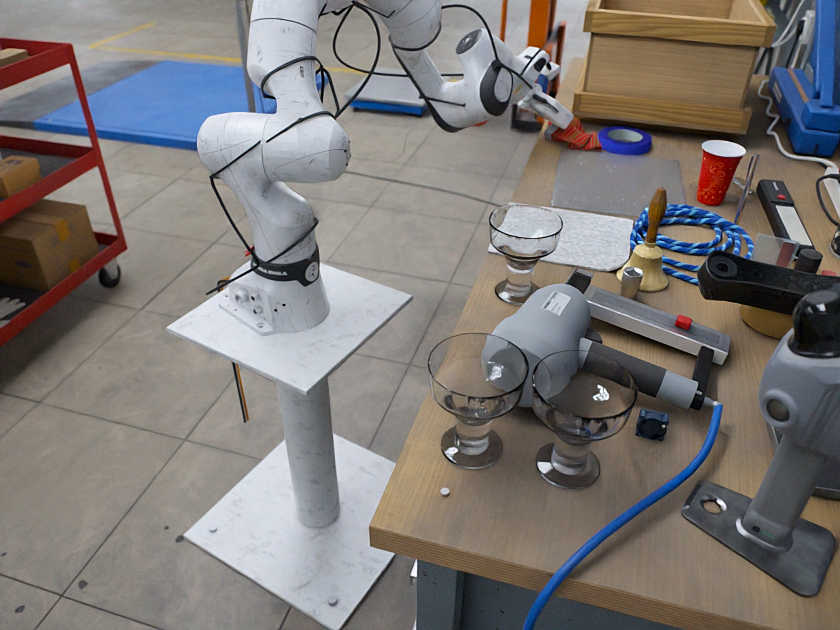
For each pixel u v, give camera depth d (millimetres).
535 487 745
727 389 880
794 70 1882
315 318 1274
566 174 1426
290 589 1498
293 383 1147
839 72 1657
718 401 861
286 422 1442
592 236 1200
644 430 802
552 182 1392
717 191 1293
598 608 819
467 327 983
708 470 767
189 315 1302
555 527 702
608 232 1213
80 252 2322
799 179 1424
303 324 1263
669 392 814
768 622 617
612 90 1581
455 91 1396
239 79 4399
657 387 817
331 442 1514
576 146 1537
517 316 822
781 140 1608
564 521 708
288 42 1067
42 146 2302
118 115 3832
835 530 700
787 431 581
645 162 1484
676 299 1049
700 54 1486
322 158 1071
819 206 1321
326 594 1489
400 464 770
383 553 1577
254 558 1561
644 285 1063
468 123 1425
